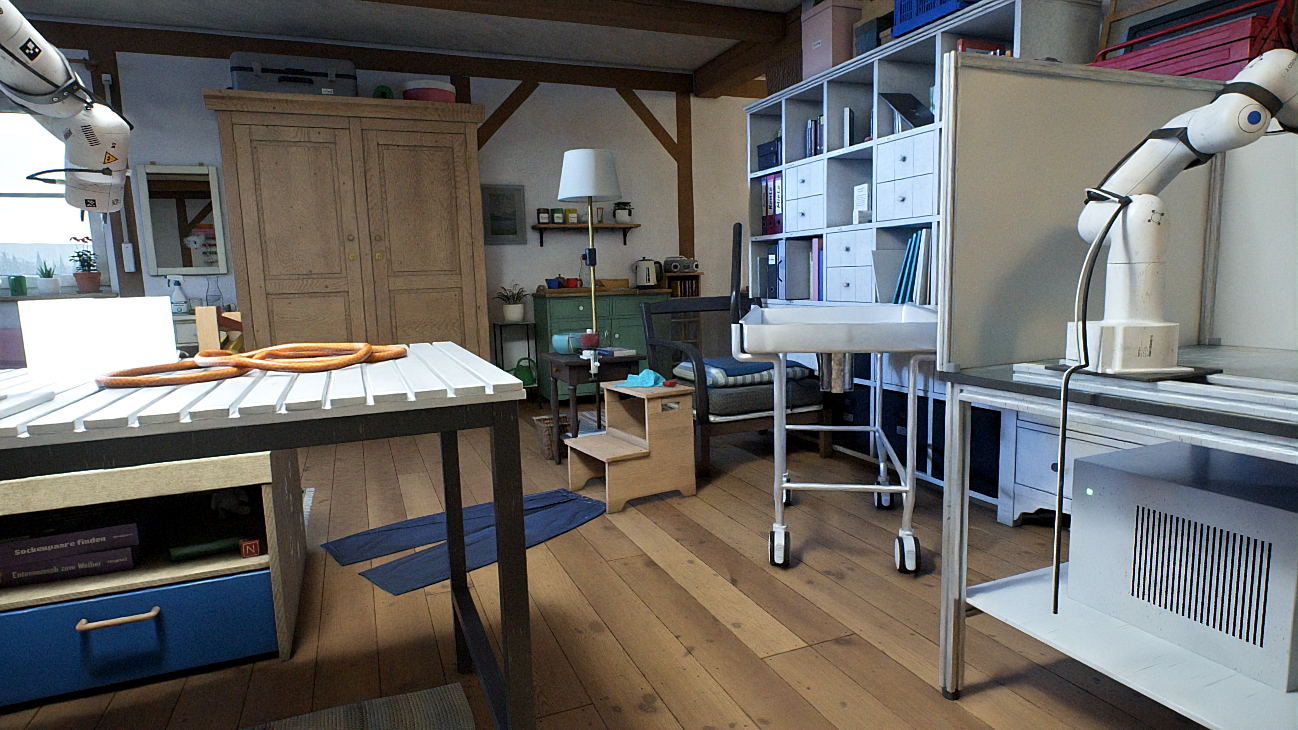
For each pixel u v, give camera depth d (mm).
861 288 3264
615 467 2793
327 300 4212
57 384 1092
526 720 1038
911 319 2664
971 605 1516
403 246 4338
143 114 4260
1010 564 2210
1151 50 1974
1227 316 1729
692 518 2716
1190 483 1270
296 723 1508
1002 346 1529
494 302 5172
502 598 1015
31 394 915
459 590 1647
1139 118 1609
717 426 3257
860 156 3409
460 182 4420
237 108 3919
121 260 4297
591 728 1474
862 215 3256
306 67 4084
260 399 883
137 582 1659
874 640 1786
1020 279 1527
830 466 3370
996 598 1497
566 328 4975
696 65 5422
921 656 1706
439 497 3082
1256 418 952
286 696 1624
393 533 2633
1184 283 1731
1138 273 1134
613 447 2919
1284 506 1139
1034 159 1504
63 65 991
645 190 5516
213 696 1634
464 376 1035
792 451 3671
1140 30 2346
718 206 5768
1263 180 1640
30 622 1582
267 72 4010
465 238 4469
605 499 2981
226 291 4525
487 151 5037
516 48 4886
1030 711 1484
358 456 3860
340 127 4134
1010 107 1463
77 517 1799
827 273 3488
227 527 1912
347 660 1771
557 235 5293
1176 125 1204
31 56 945
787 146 3741
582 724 1489
